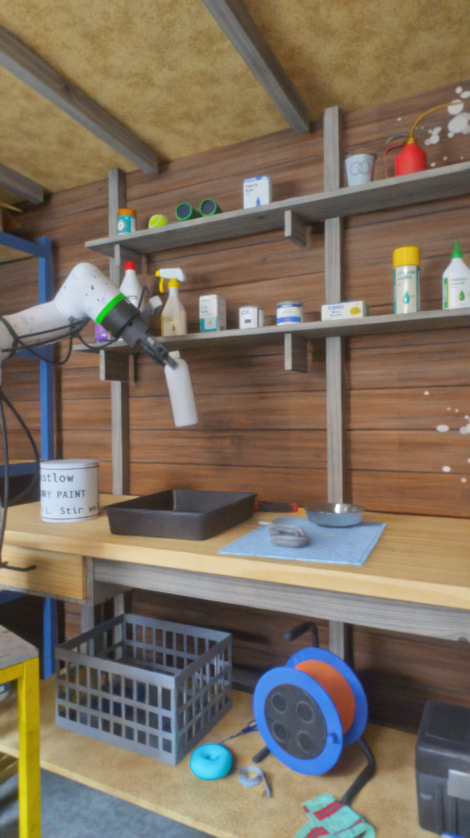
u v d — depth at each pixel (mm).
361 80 1451
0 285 2270
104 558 1266
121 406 1930
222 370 1787
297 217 1538
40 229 2160
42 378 2050
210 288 1807
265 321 1713
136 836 1470
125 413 1950
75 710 1577
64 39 1321
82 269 1369
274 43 1323
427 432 1493
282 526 1218
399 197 1419
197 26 1273
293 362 1502
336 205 1468
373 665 1569
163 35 1303
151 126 1676
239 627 1769
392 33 1285
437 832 1095
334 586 954
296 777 1286
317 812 1161
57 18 1256
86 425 2061
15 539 1323
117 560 1248
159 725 1350
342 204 1461
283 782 1268
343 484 1572
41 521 1449
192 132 1705
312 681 1229
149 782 1274
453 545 1128
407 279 1356
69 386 2099
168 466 1890
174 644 1683
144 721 1520
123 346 1723
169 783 1270
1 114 1627
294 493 1675
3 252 2065
